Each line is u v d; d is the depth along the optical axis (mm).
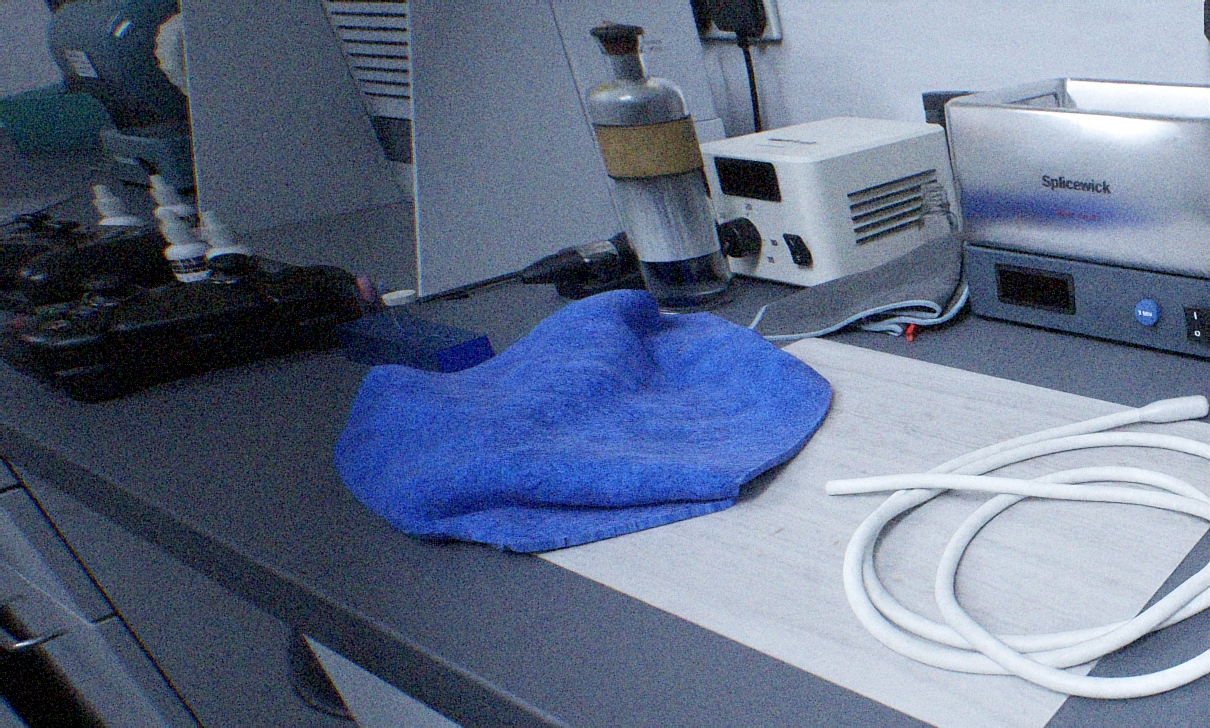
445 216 625
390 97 805
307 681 723
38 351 469
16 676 1493
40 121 1149
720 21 880
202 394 497
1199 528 367
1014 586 335
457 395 405
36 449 458
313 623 358
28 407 485
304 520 383
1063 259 530
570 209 697
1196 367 512
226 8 741
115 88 904
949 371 509
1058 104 590
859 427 450
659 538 366
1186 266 491
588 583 341
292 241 752
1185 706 282
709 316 570
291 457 432
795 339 557
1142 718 277
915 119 869
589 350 449
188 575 867
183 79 852
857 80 880
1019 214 527
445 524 358
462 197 631
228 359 526
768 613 323
